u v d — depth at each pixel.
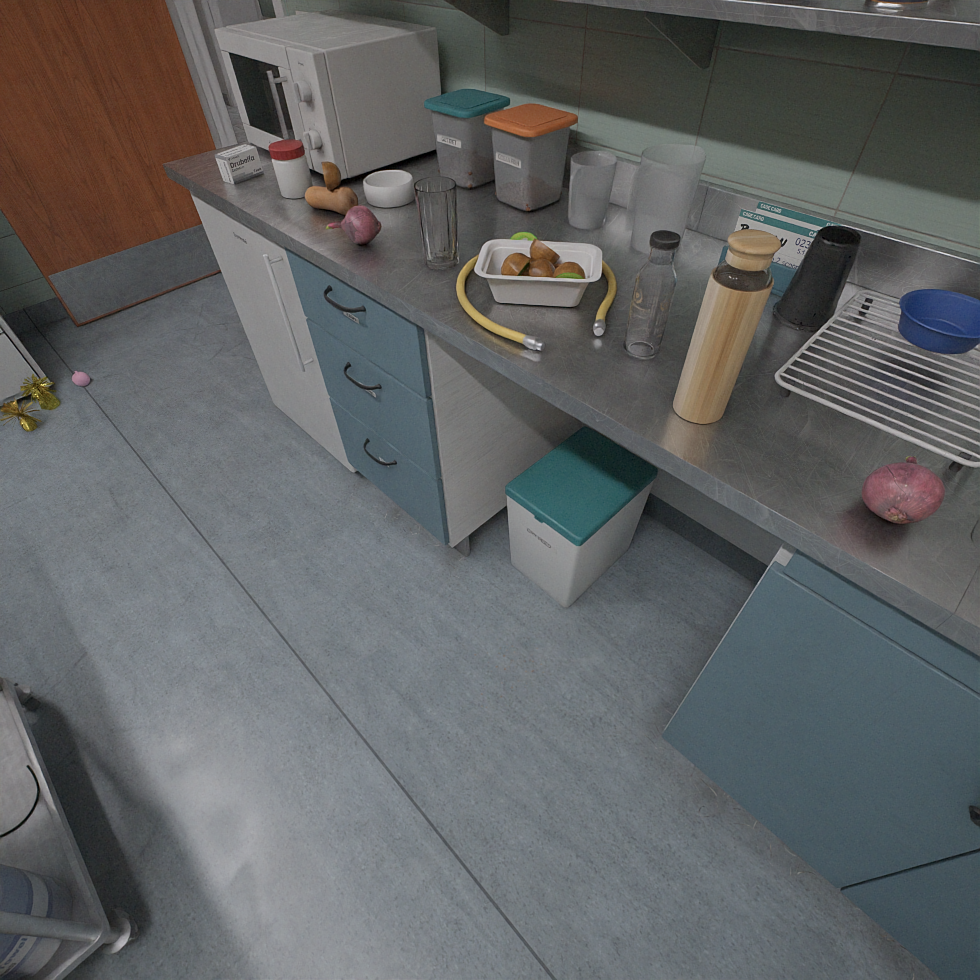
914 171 0.884
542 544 1.457
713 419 0.760
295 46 1.232
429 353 1.117
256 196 1.353
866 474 0.696
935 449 0.680
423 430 1.284
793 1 0.698
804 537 0.648
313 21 1.432
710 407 0.742
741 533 1.535
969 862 0.766
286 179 1.304
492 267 1.003
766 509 0.666
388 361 1.223
